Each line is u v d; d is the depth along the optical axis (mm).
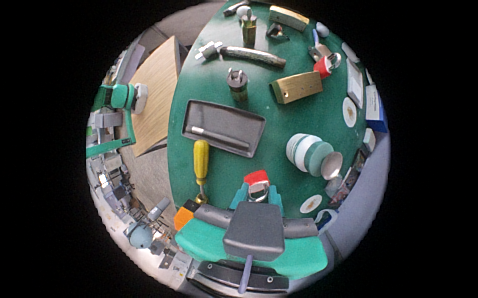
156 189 1489
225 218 62
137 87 193
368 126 103
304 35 72
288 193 202
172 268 1370
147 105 268
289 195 204
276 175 190
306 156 107
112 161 1120
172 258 1895
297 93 114
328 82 111
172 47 175
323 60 71
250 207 52
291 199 207
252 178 172
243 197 110
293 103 144
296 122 154
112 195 1124
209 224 55
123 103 158
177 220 120
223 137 161
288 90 113
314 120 146
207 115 166
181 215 134
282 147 172
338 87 106
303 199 205
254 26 63
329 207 211
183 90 157
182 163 209
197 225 51
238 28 93
